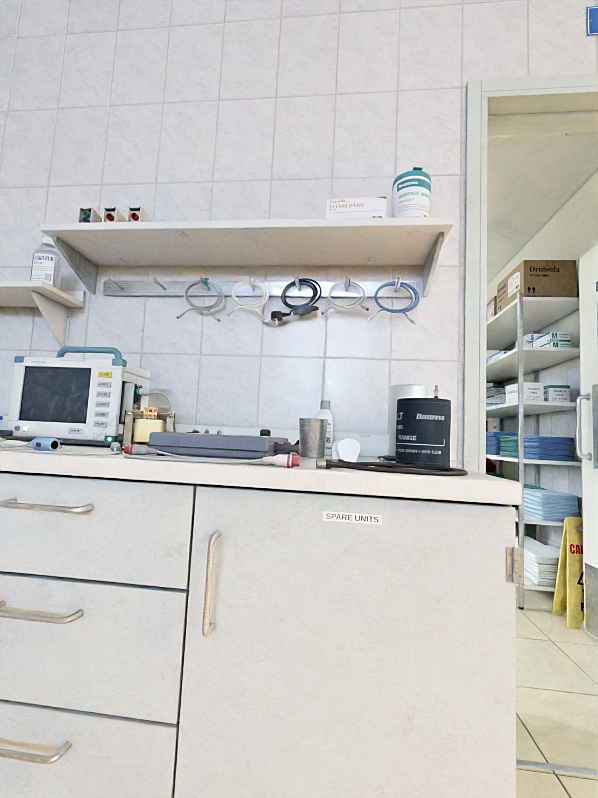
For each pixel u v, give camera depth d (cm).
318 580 58.9
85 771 60.1
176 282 127.7
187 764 58.5
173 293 127.4
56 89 141.8
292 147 129.2
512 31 124.4
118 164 136.0
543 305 250.9
